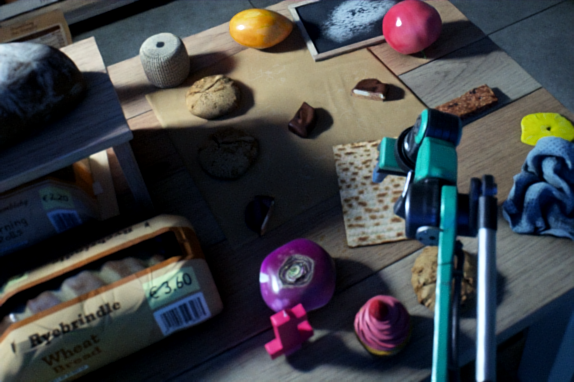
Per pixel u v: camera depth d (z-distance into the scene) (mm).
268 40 1147
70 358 723
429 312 804
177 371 772
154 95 1119
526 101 1049
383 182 949
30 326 719
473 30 1183
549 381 1179
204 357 782
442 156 666
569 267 833
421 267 825
